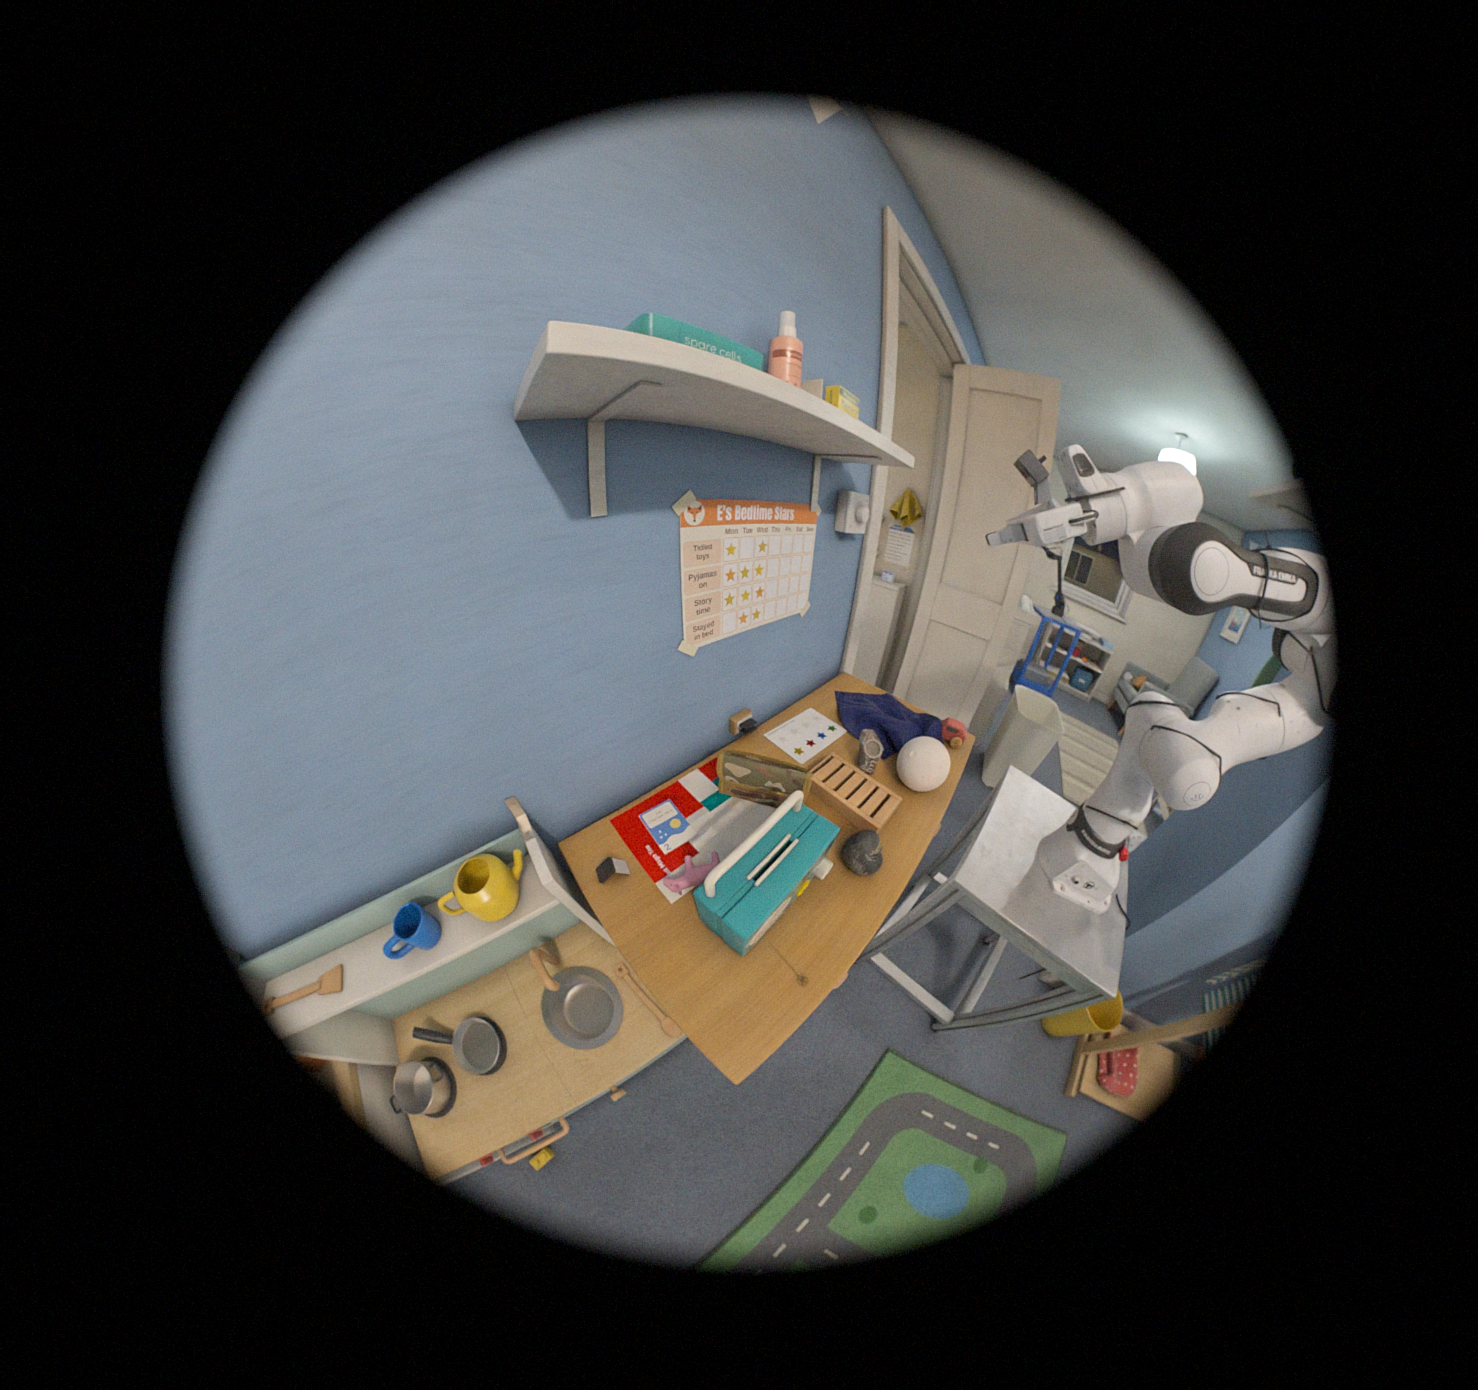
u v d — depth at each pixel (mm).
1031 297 384
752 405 222
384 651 173
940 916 894
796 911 341
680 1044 553
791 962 284
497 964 348
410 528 157
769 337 290
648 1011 358
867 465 580
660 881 366
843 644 835
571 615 313
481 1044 215
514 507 220
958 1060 432
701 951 292
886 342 416
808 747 605
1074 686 2316
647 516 325
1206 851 233
